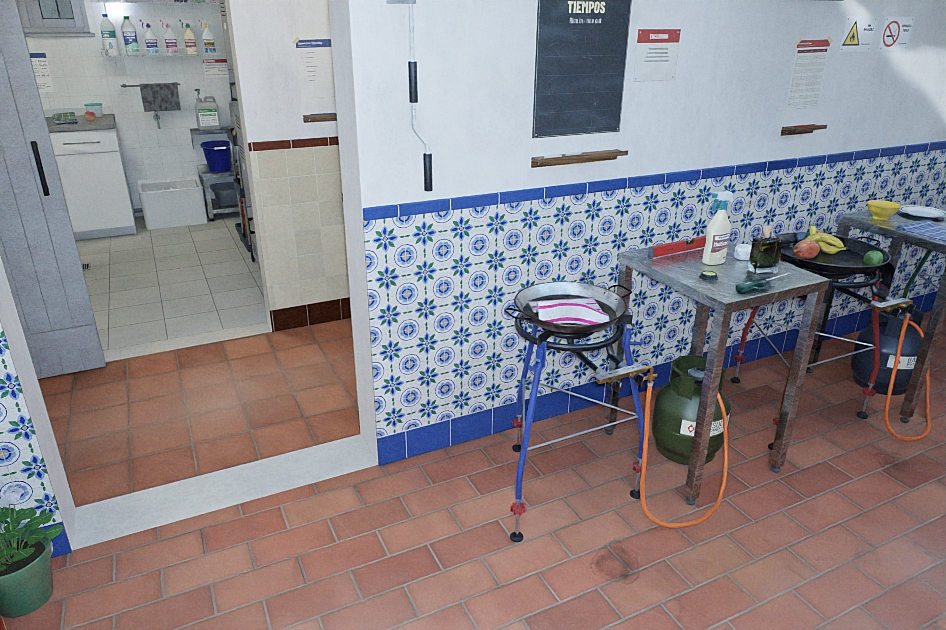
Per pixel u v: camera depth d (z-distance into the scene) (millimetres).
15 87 2860
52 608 2069
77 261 3214
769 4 2758
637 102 2646
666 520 2448
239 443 2866
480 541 2344
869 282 2656
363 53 2113
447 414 2790
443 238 2474
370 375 2597
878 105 3288
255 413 3081
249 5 3209
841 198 3411
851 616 2062
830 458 2798
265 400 3185
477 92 2331
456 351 2691
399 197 2347
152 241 5370
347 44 2124
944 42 3333
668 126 2759
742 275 2401
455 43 2232
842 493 2593
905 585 2176
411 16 1974
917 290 4053
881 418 3079
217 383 3327
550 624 2028
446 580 2182
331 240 3818
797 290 2312
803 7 2844
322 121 3552
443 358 2675
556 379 2993
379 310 2466
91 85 5505
